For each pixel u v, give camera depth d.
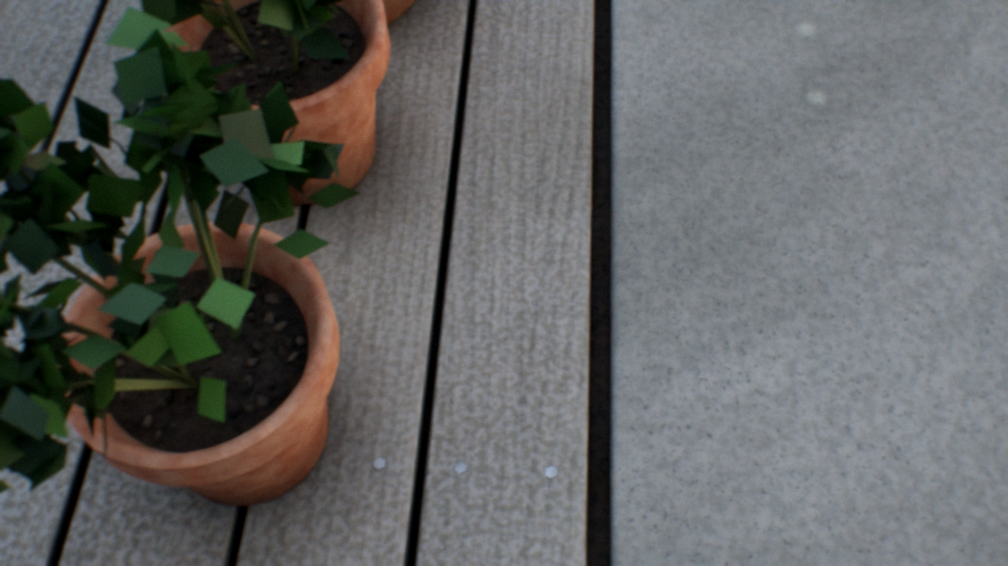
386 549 0.500
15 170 0.354
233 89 0.384
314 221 0.613
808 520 0.501
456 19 0.706
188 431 0.439
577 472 0.519
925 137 0.633
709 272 0.583
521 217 0.609
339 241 0.604
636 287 0.578
